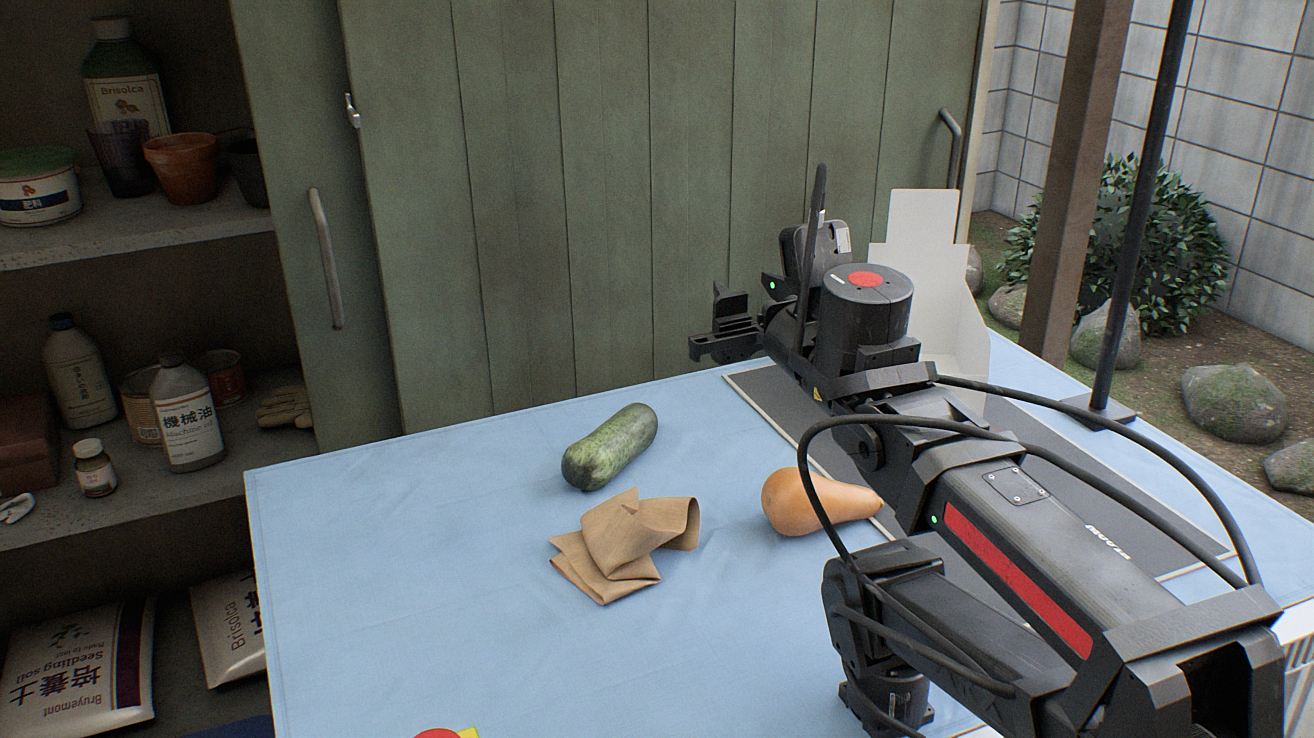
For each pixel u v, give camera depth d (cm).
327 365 119.7
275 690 83.2
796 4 121.7
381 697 82.3
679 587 93.2
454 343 121.8
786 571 95.0
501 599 92.2
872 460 67.7
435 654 86.4
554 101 114.4
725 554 97.3
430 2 104.8
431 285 117.6
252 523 103.0
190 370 158.5
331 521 103.1
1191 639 49.8
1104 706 56.1
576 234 122.2
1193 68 396.0
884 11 127.1
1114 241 378.6
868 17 126.5
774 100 125.9
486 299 121.0
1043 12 459.2
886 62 130.3
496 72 110.3
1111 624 52.1
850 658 75.3
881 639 74.1
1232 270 398.3
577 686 82.9
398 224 113.0
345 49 103.9
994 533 59.0
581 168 118.9
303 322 116.4
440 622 89.8
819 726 79.0
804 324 75.0
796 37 123.5
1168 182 385.8
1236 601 51.3
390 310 116.8
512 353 125.5
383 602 92.2
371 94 106.1
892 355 69.8
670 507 97.3
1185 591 92.1
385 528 101.8
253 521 103.3
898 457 66.0
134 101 156.1
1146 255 376.7
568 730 79.0
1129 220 108.1
